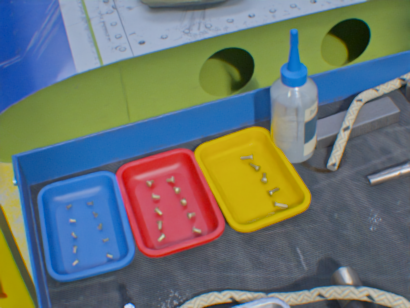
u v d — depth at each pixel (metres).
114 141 0.716
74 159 0.715
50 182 0.718
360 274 0.614
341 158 0.711
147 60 0.770
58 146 0.698
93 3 0.828
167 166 0.713
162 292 0.618
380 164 0.702
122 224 0.654
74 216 0.682
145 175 0.709
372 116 0.727
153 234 0.660
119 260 0.641
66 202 0.695
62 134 0.794
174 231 0.661
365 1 0.805
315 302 0.599
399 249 0.629
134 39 0.767
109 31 0.783
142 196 0.693
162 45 0.758
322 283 0.611
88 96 0.771
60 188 0.692
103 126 0.805
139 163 0.702
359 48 0.926
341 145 0.700
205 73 0.911
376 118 0.725
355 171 0.698
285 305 0.576
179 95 0.816
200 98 0.829
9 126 0.763
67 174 0.726
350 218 0.658
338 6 0.787
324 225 0.655
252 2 0.803
